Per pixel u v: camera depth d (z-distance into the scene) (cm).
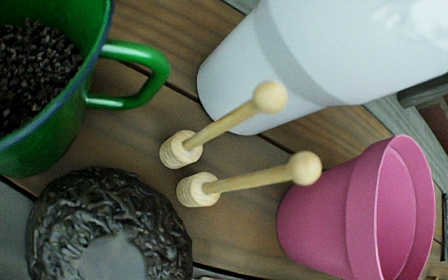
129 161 17.1
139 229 12.7
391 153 18.7
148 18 19.6
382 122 34.5
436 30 7.0
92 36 11.0
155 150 18.1
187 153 16.5
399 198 20.7
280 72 13.5
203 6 22.6
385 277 17.0
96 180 13.2
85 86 9.3
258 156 22.4
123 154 16.9
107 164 16.3
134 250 12.0
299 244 19.0
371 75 10.6
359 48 9.7
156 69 11.0
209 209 19.3
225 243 19.4
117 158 16.7
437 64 8.5
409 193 20.0
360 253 13.3
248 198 21.1
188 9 21.7
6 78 10.6
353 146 29.4
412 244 18.7
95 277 10.5
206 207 19.2
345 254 14.7
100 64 17.1
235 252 19.6
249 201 21.1
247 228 20.5
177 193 18.1
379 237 21.3
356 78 11.1
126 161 17.0
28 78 12.1
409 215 19.9
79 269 10.3
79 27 12.0
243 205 20.8
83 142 15.7
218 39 22.7
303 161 9.7
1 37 10.5
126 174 15.2
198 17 22.1
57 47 12.6
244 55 14.9
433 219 18.0
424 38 7.6
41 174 13.8
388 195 21.5
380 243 20.9
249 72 15.1
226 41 16.7
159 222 13.8
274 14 11.6
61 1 10.7
